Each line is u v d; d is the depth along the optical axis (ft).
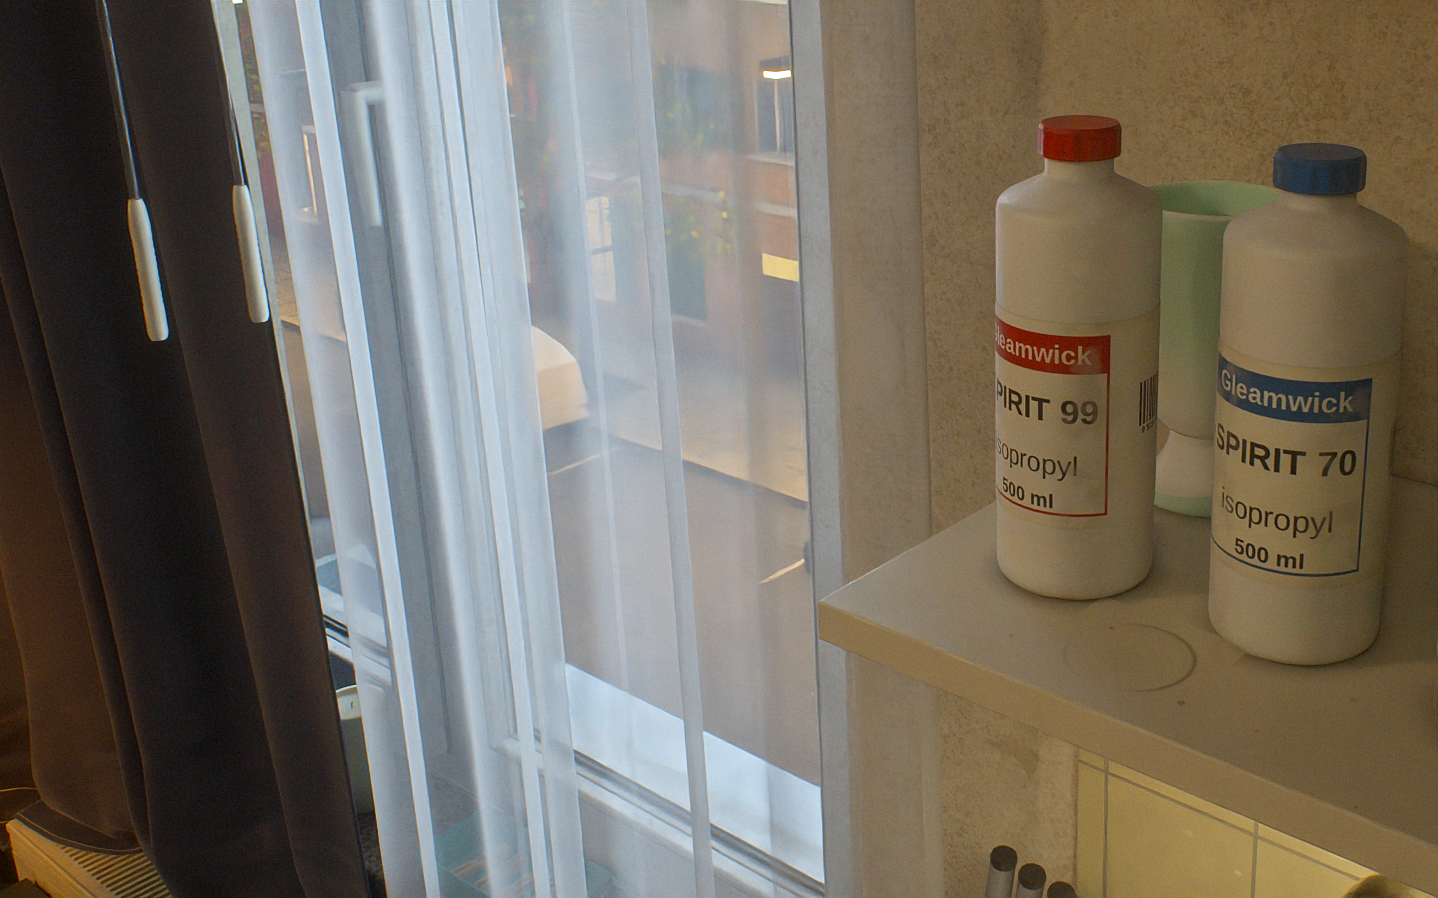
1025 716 1.932
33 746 5.854
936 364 3.101
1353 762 1.755
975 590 2.152
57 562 5.580
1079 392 2.018
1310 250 1.793
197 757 5.205
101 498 4.890
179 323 4.543
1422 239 2.402
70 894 5.735
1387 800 1.687
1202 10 2.543
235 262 4.341
